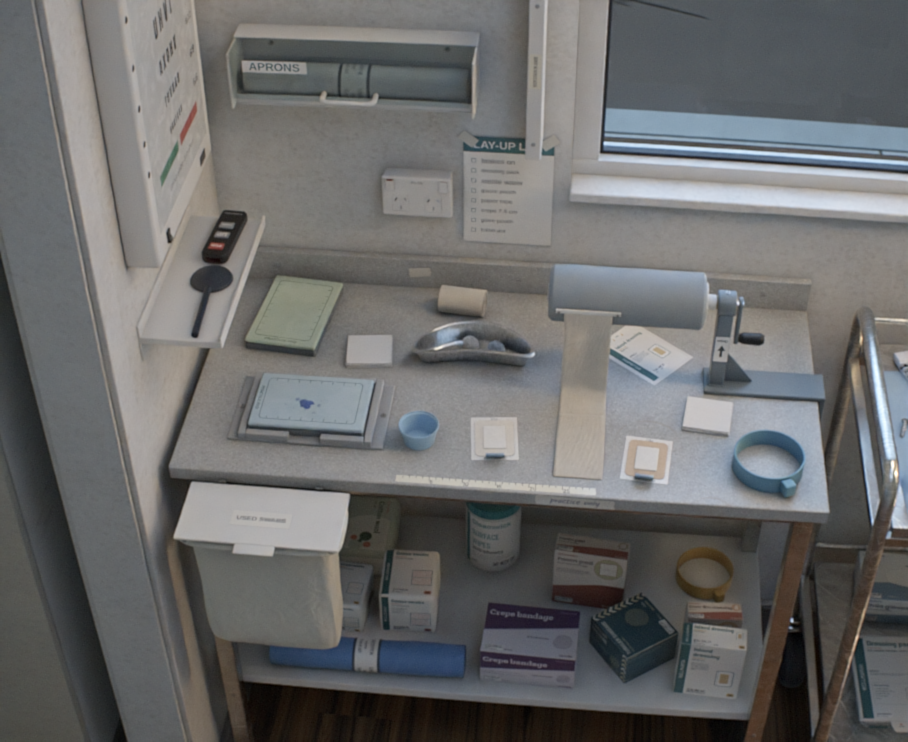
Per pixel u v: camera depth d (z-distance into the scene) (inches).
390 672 104.45
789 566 90.53
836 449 104.49
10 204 71.45
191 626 100.17
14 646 96.48
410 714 117.05
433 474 88.54
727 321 90.44
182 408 94.70
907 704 100.95
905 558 109.86
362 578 108.06
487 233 99.47
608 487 87.58
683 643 100.16
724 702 102.98
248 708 108.00
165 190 80.23
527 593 110.93
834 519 113.66
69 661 98.75
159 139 78.36
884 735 100.67
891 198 95.29
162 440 90.45
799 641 115.94
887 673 103.09
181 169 83.12
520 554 113.93
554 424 91.76
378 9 89.50
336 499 88.00
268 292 100.67
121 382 79.87
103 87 73.22
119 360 79.27
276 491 88.53
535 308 100.48
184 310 85.74
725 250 98.38
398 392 94.12
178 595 96.31
